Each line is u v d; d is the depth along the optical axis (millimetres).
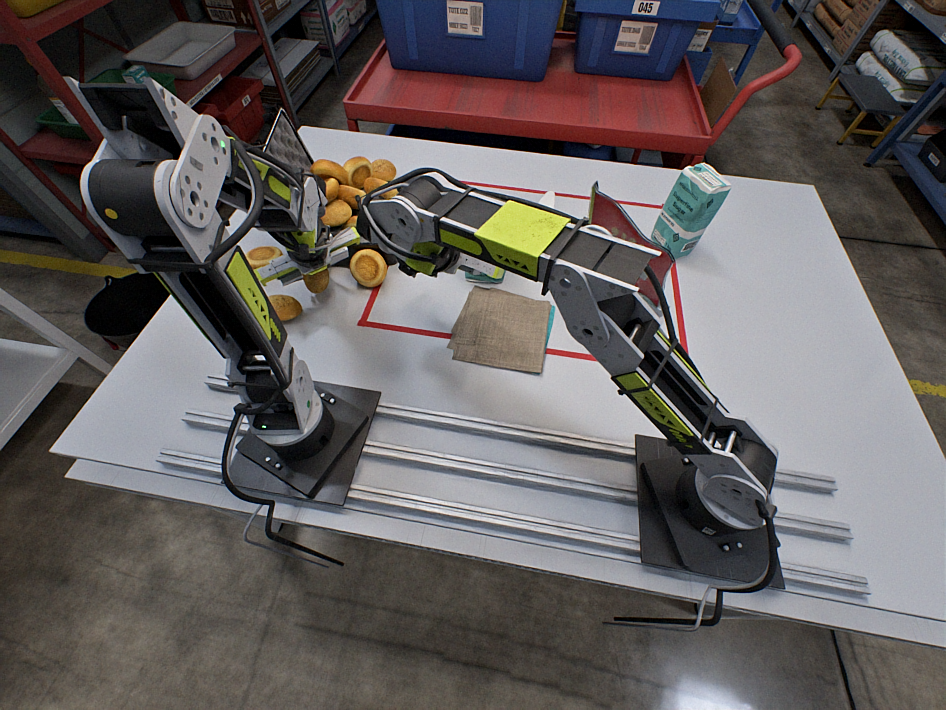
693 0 1124
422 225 456
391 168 1013
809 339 783
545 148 1437
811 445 663
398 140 1134
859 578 540
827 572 543
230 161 375
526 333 759
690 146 1125
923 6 2529
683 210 804
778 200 1022
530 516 573
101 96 292
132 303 1661
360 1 3325
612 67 1312
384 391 700
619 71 1319
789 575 540
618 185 1042
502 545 573
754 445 463
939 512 609
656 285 446
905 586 554
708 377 730
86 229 1866
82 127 1406
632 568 561
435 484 615
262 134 724
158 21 2061
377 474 621
